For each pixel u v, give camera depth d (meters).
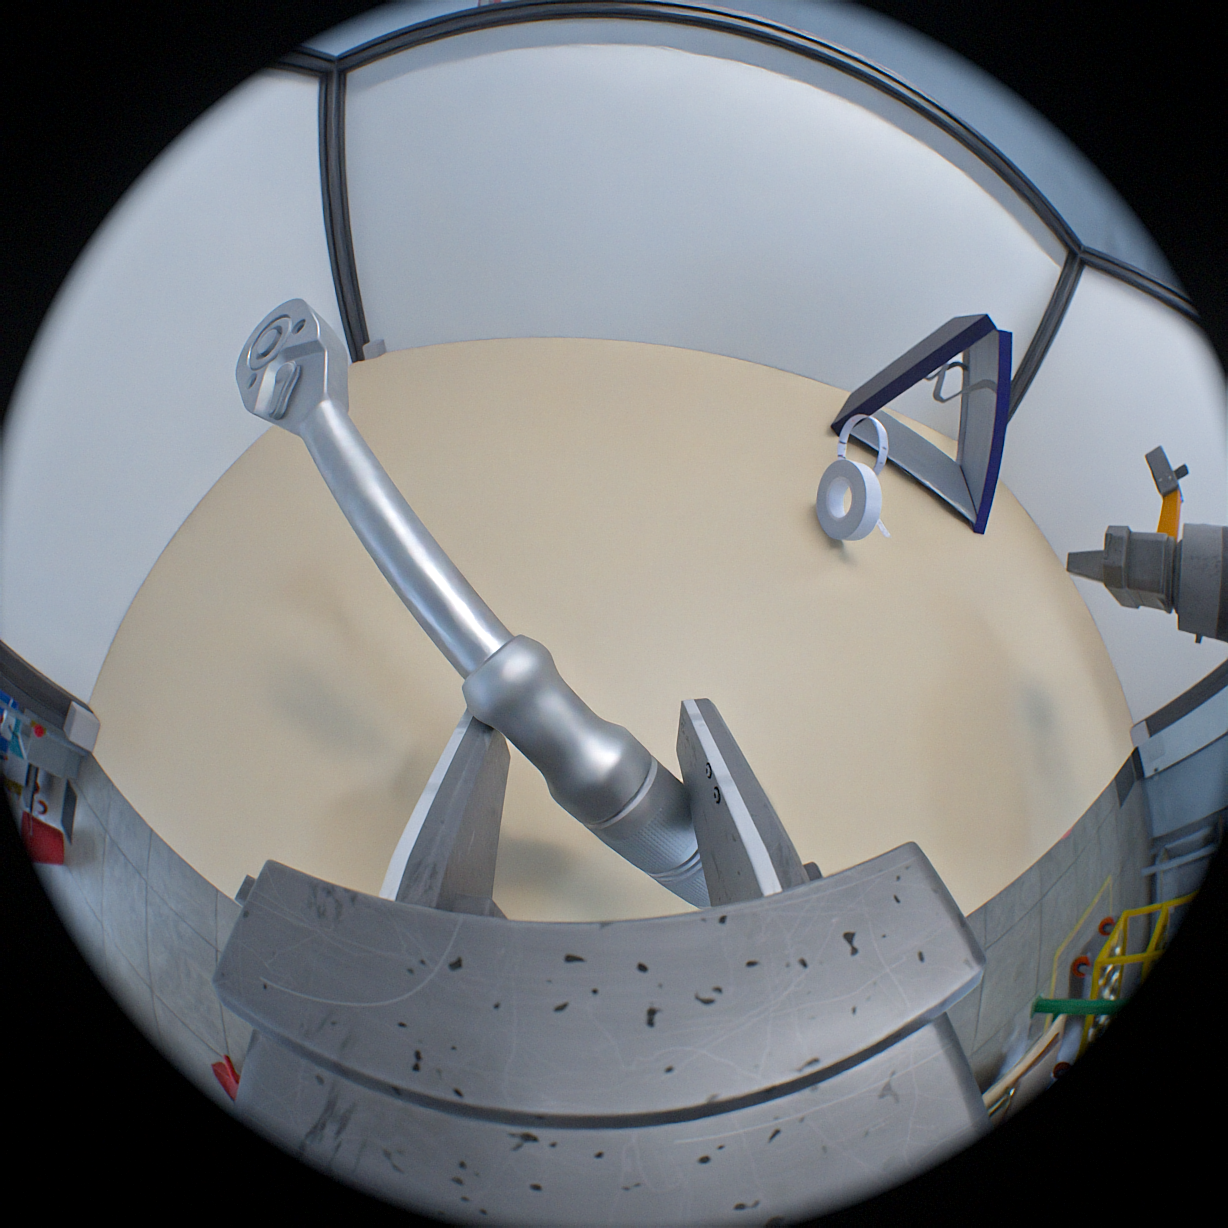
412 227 0.352
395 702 0.177
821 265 0.414
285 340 0.061
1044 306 0.244
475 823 0.060
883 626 0.242
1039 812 0.139
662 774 0.084
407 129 0.167
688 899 0.081
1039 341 0.316
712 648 0.218
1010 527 0.421
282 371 0.063
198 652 0.162
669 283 0.496
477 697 0.073
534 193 0.340
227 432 0.289
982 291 0.316
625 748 0.080
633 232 0.414
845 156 0.206
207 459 0.264
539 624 0.217
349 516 0.073
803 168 0.255
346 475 0.071
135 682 0.123
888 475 0.401
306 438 0.070
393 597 0.217
